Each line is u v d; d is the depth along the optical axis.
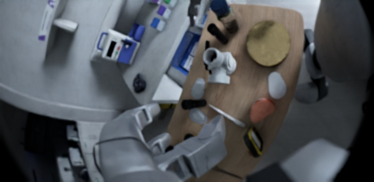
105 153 0.051
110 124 0.087
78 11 0.603
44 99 0.557
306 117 0.572
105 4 0.714
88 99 0.874
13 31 0.230
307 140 0.473
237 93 0.358
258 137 0.239
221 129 0.101
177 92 0.970
